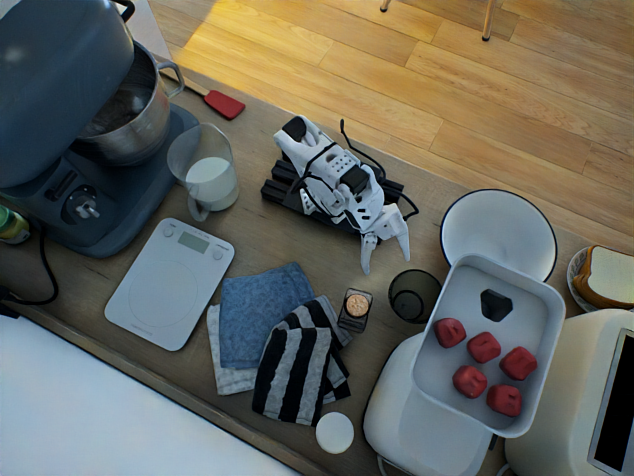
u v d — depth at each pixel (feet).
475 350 1.692
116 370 2.267
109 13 2.036
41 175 2.111
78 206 2.316
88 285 2.643
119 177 2.763
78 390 1.463
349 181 2.057
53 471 0.801
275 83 6.816
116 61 2.155
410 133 6.508
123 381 2.064
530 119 6.606
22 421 0.954
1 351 1.435
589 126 6.567
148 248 2.668
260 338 2.358
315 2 7.410
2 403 0.995
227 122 3.055
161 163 2.800
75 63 1.944
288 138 2.176
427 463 1.748
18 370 1.322
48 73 1.872
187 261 2.640
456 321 1.729
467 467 1.744
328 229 2.778
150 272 2.615
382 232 2.158
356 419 2.388
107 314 2.526
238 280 2.464
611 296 2.482
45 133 1.954
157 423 1.595
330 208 2.366
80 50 1.946
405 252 2.288
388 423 1.827
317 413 2.338
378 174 2.782
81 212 2.326
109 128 2.850
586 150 6.420
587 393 1.850
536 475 2.006
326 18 7.287
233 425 2.193
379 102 6.701
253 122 3.056
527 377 1.732
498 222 2.750
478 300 1.839
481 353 1.681
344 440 2.013
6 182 1.937
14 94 1.813
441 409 1.819
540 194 6.165
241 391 2.412
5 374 1.217
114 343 2.523
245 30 7.187
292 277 2.603
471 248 2.731
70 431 1.048
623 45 7.114
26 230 2.707
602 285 2.504
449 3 7.416
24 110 1.827
